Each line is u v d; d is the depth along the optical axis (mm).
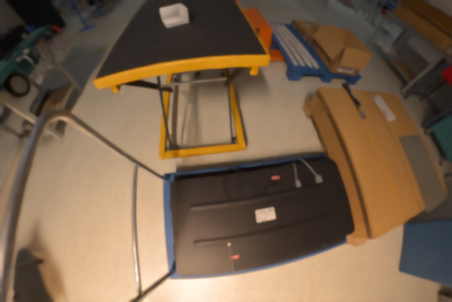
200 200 721
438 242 544
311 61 1425
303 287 767
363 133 833
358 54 1121
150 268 804
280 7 2558
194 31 457
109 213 930
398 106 983
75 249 789
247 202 720
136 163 554
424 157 776
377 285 714
